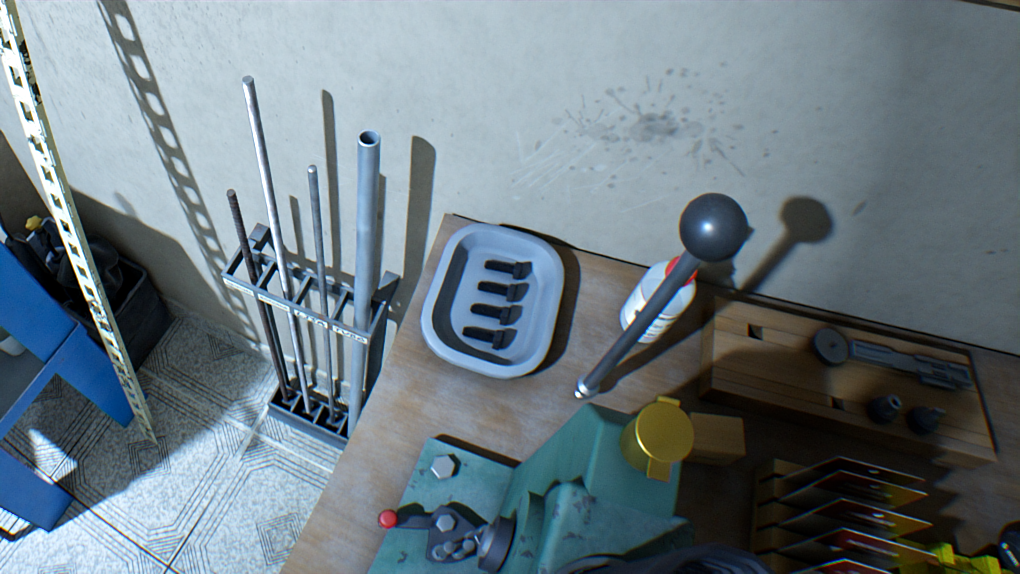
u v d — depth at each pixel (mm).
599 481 180
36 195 1344
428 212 598
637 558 150
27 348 845
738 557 91
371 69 527
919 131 251
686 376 360
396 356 456
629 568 115
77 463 1057
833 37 269
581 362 403
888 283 307
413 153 559
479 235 516
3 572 864
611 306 434
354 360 754
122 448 1077
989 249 241
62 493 955
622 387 373
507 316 441
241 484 978
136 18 686
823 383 290
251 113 540
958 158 238
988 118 216
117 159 955
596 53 387
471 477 345
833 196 312
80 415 1152
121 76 784
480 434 381
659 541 152
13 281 808
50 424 1140
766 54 304
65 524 945
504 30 424
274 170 713
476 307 463
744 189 361
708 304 390
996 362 248
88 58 807
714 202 231
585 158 442
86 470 1042
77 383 960
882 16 242
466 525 309
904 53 241
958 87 224
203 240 964
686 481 296
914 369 259
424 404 414
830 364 296
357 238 581
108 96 839
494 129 483
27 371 896
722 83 335
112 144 931
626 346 313
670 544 149
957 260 261
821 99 291
